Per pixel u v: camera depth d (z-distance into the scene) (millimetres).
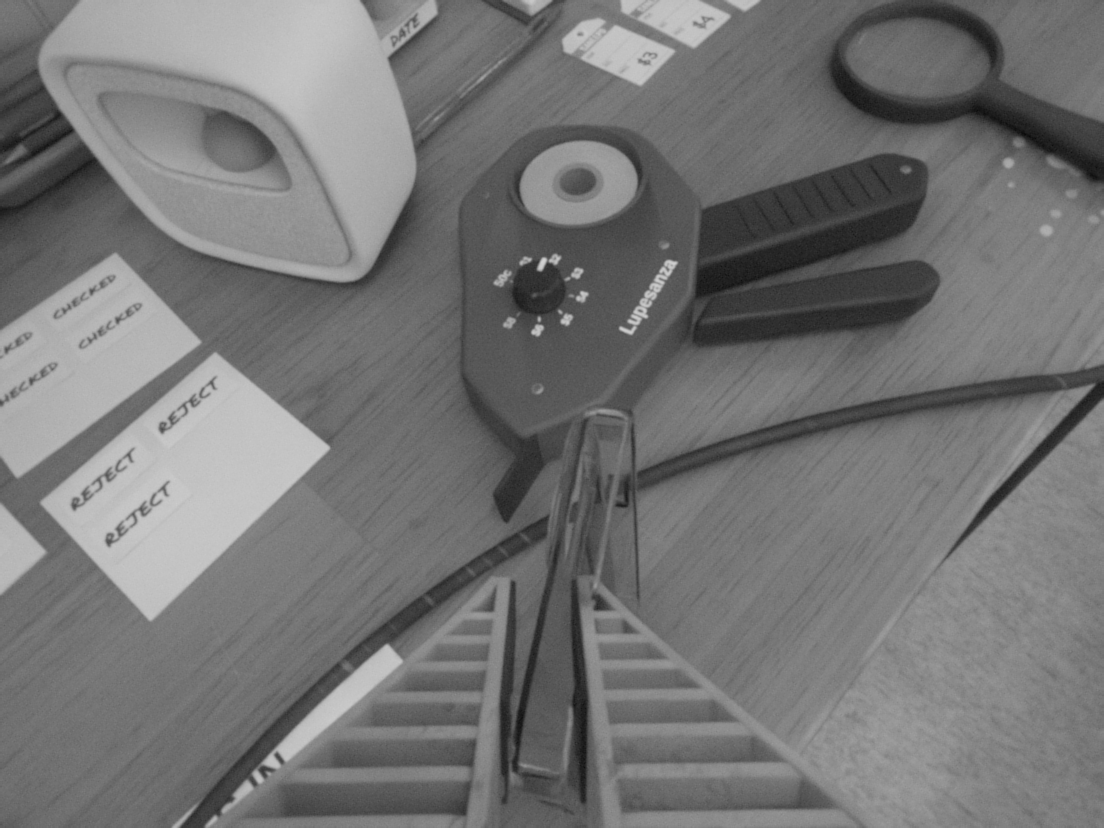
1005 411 347
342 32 328
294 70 311
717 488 342
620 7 497
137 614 339
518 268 351
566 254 367
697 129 442
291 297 412
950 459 339
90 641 335
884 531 327
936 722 1118
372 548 344
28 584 350
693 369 371
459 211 388
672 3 492
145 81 321
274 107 308
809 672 304
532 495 348
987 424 345
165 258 432
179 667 327
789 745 293
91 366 401
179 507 360
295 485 361
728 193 419
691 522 336
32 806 307
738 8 486
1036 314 368
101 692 325
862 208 370
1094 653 1142
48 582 350
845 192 374
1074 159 399
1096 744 1089
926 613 1187
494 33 496
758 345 374
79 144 452
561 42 486
